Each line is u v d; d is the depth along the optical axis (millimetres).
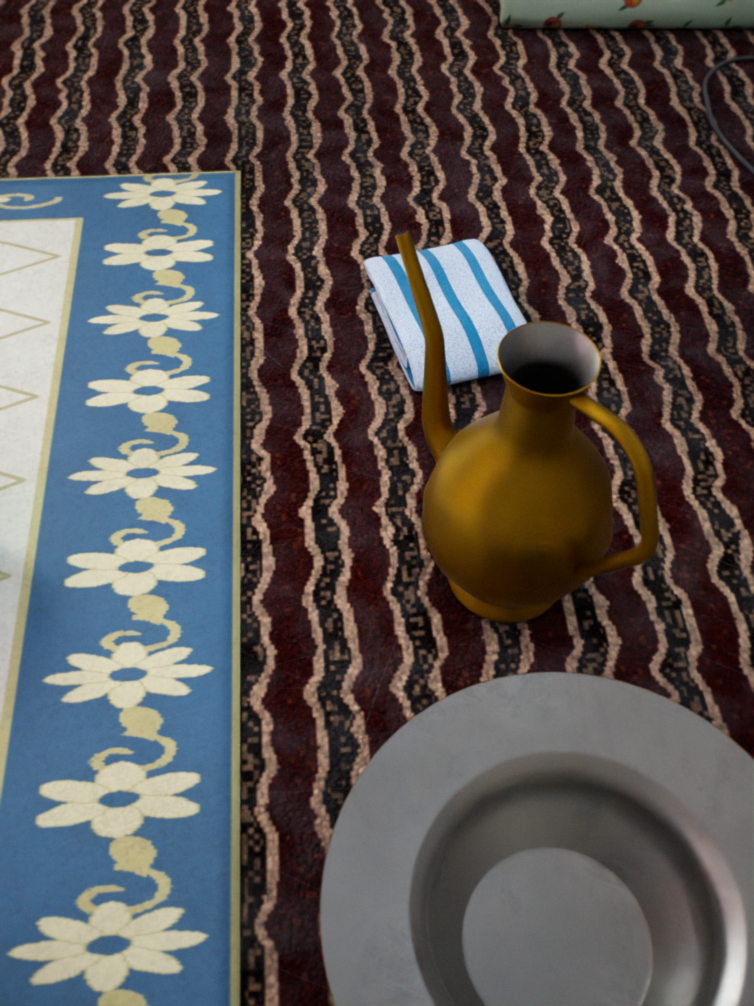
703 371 1029
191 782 766
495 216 1167
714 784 681
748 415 995
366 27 1403
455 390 1007
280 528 906
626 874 723
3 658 824
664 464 957
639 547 675
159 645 834
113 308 1065
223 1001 678
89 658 825
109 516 909
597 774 697
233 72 1331
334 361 1028
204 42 1373
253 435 968
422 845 660
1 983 682
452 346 1002
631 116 1289
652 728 702
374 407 992
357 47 1372
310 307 1073
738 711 809
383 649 836
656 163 1232
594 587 875
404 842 657
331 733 792
